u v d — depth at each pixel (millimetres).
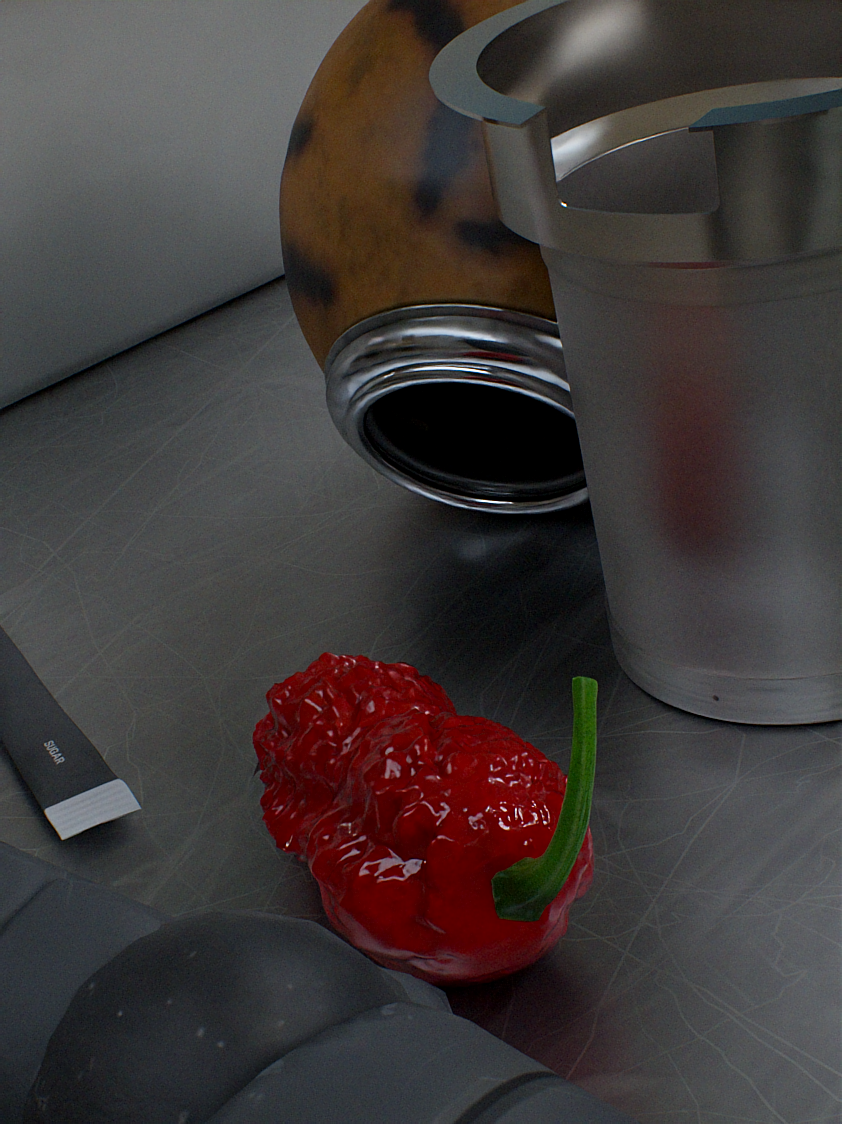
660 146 305
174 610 349
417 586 342
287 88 461
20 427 430
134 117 435
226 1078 99
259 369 436
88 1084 102
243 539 368
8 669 327
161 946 106
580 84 301
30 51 413
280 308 465
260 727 285
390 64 329
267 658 330
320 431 403
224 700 321
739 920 255
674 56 305
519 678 312
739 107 239
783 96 305
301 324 352
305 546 361
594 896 264
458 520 360
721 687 289
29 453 417
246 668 328
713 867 265
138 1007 103
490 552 348
